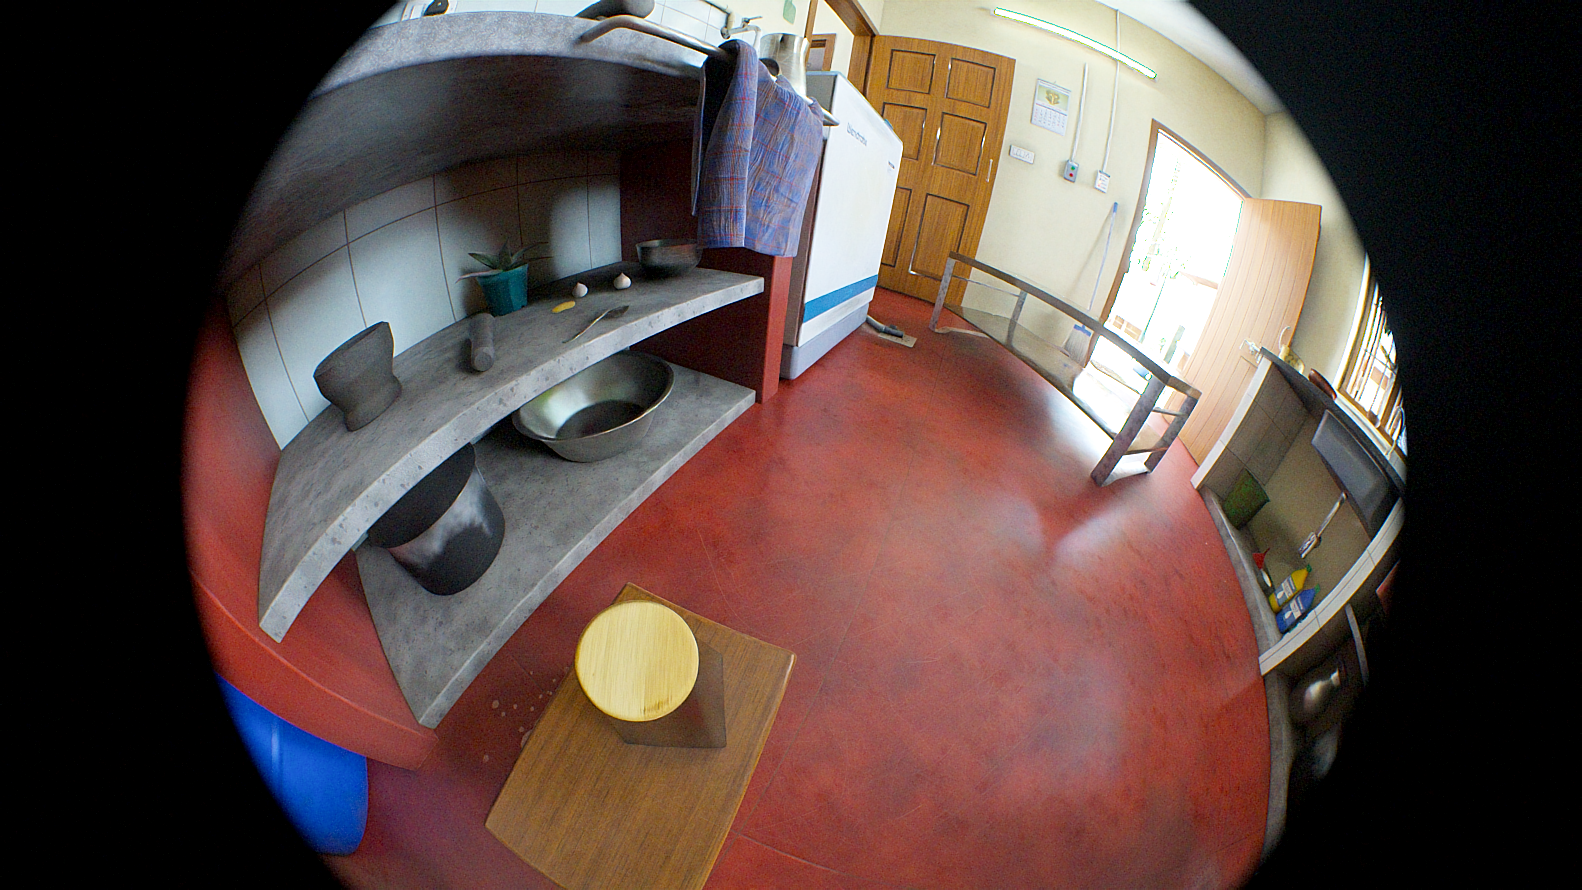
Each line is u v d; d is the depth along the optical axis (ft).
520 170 1.340
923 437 2.958
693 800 0.705
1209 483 3.065
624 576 1.680
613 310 1.484
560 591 1.534
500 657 1.181
